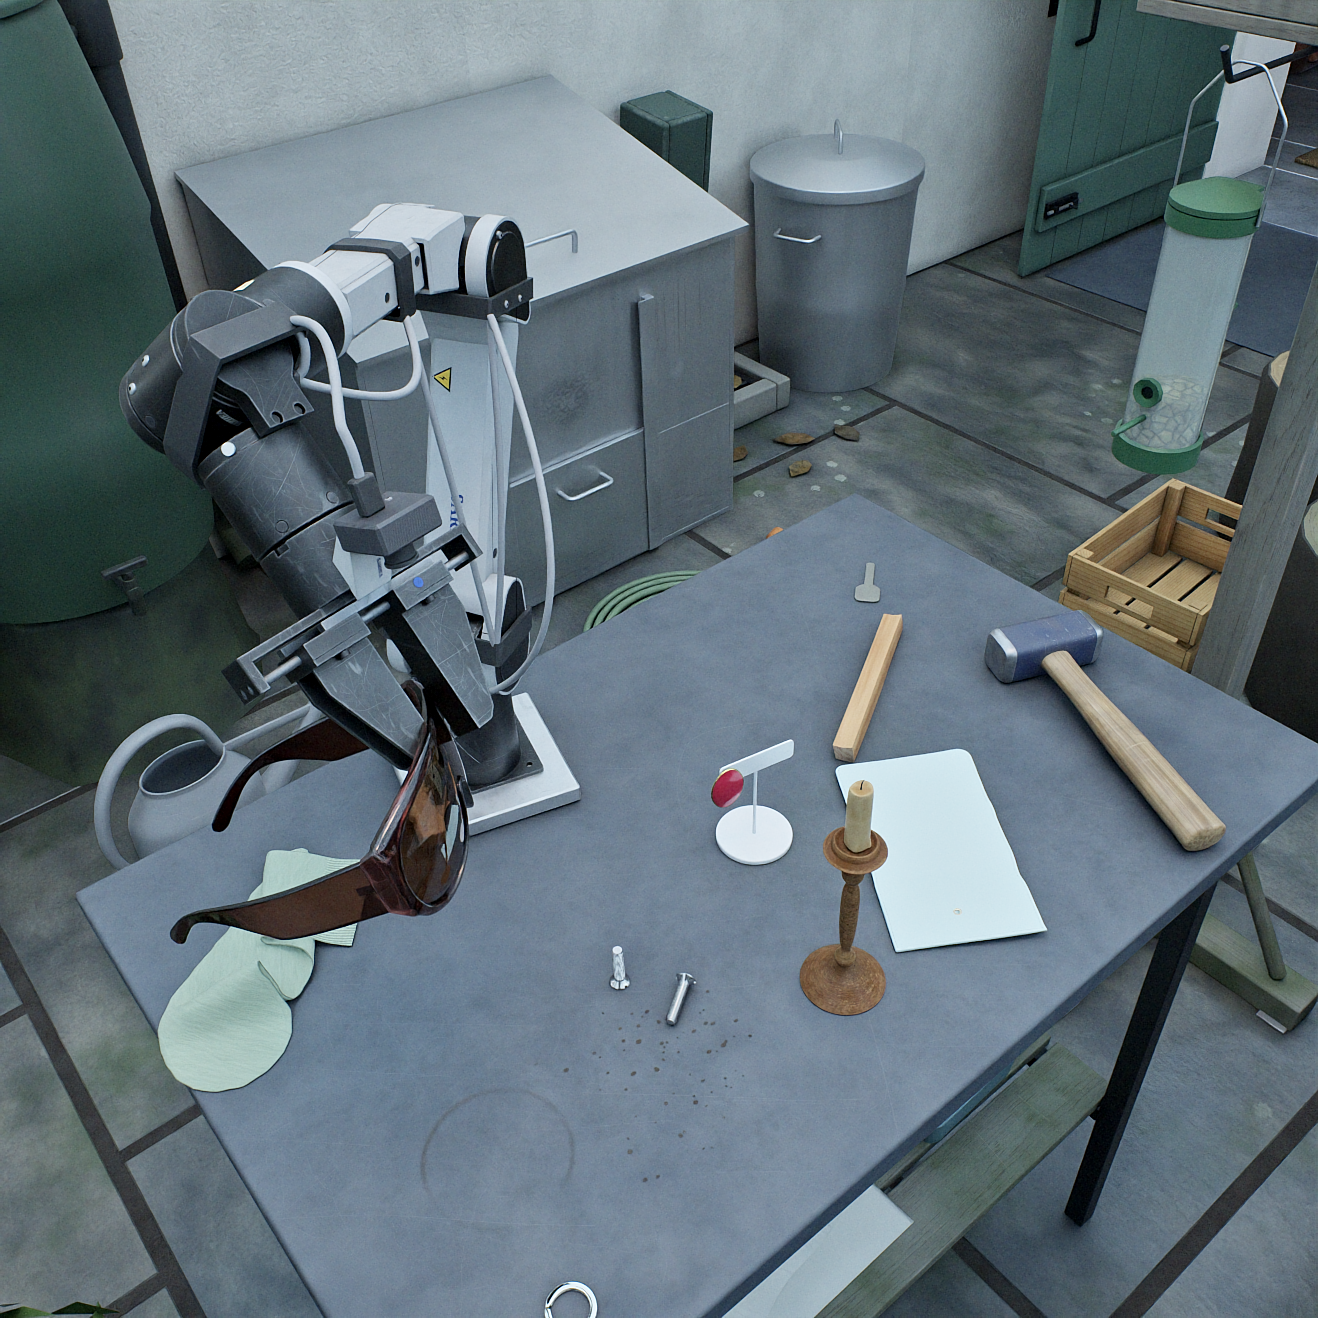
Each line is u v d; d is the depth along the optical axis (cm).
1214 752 105.2
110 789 180.0
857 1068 83.8
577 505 243.4
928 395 311.5
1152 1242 150.2
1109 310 344.6
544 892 96.3
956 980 88.8
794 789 103.7
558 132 247.2
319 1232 76.5
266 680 61.0
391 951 92.5
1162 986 122.4
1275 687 213.0
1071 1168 157.6
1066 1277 147.5
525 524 237.2
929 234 364.5
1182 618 217.5
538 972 90.6
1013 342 331.9
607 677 115.4
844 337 304.3
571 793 102.5
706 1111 81.8
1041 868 96.3
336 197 224.1
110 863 186.9
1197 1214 152.6
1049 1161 158.4
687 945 92.0
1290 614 206.5
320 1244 75.9
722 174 304.8
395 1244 75.8
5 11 154.8
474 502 91.4
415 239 76.2
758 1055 84.8
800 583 125.4
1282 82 408.2
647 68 276.9
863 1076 83.3
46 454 177.6
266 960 92.0
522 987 89.7
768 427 302.3
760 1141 80.0
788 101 306.9
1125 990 177.3
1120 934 91.3
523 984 89.9
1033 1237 151.2
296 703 230.9
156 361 61.1
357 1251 75.5
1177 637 220.1
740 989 88.9
